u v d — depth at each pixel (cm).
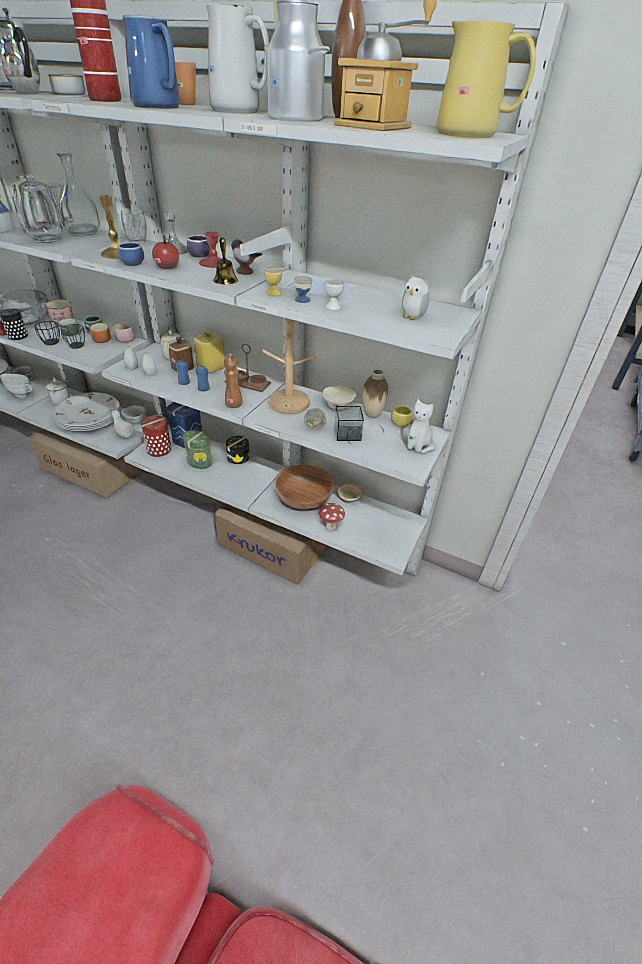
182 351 173.0
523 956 115.9
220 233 166.0
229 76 113.1
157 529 216.2
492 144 88.6
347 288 140.0
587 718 160.2
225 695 161.1
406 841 132.6
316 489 188.9
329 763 146.7
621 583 203.9
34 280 208.2
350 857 129.4
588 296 127.0
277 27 100.4
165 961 70.9
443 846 132.0
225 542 206.5
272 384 174.1
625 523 231.7
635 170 109.1
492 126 96.1
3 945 66.7
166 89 116.8
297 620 184.0
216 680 164.9
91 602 186.1
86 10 117.4
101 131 164.9
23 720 152.2
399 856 130.0
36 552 203.4
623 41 98.8
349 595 193.6
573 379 139.1
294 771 144.6
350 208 142.0
